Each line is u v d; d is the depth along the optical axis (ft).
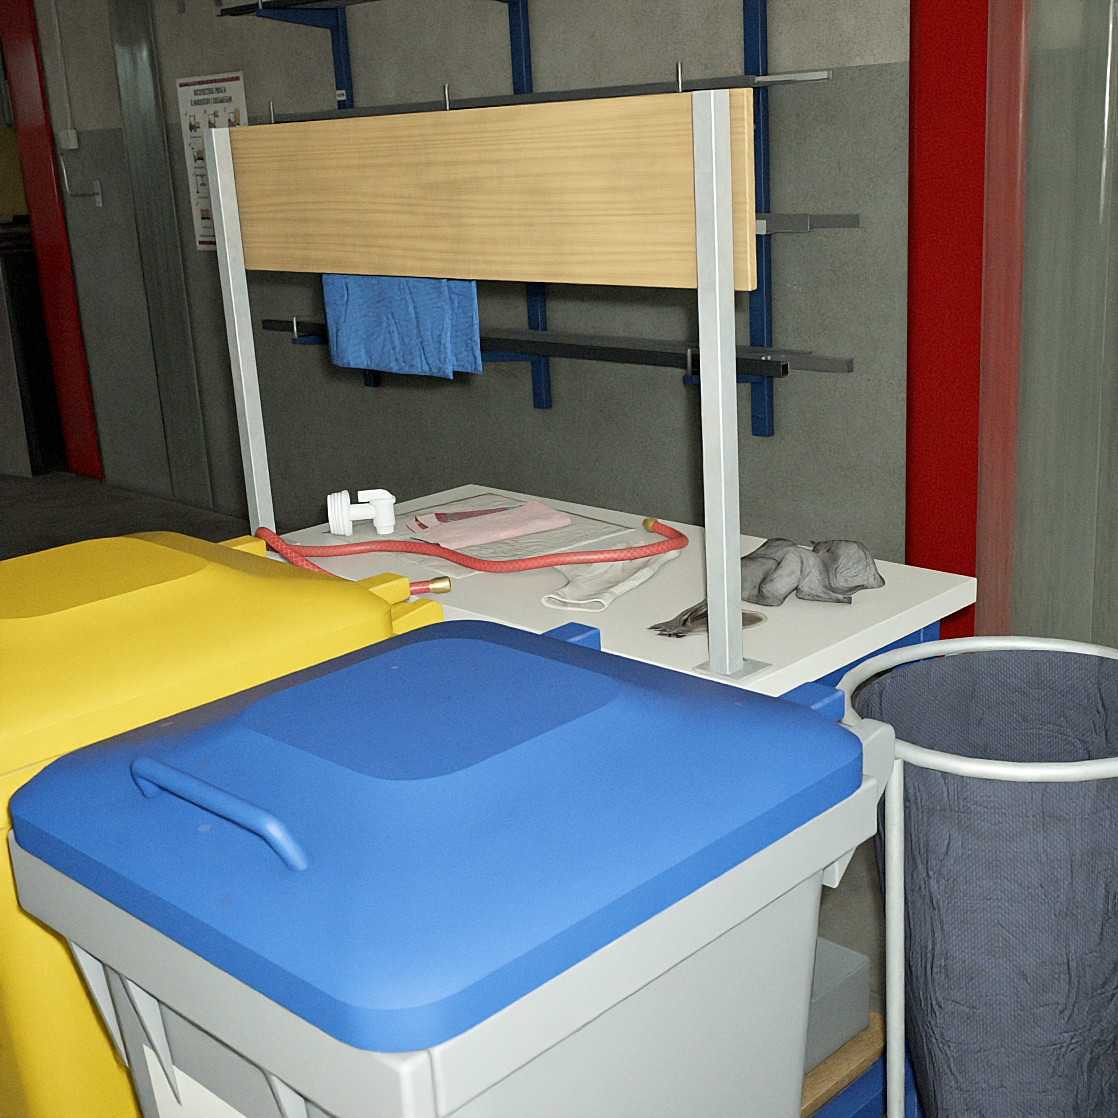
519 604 5.755
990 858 4.502
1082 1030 4.616
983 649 5.390
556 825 3.204
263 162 6.143
